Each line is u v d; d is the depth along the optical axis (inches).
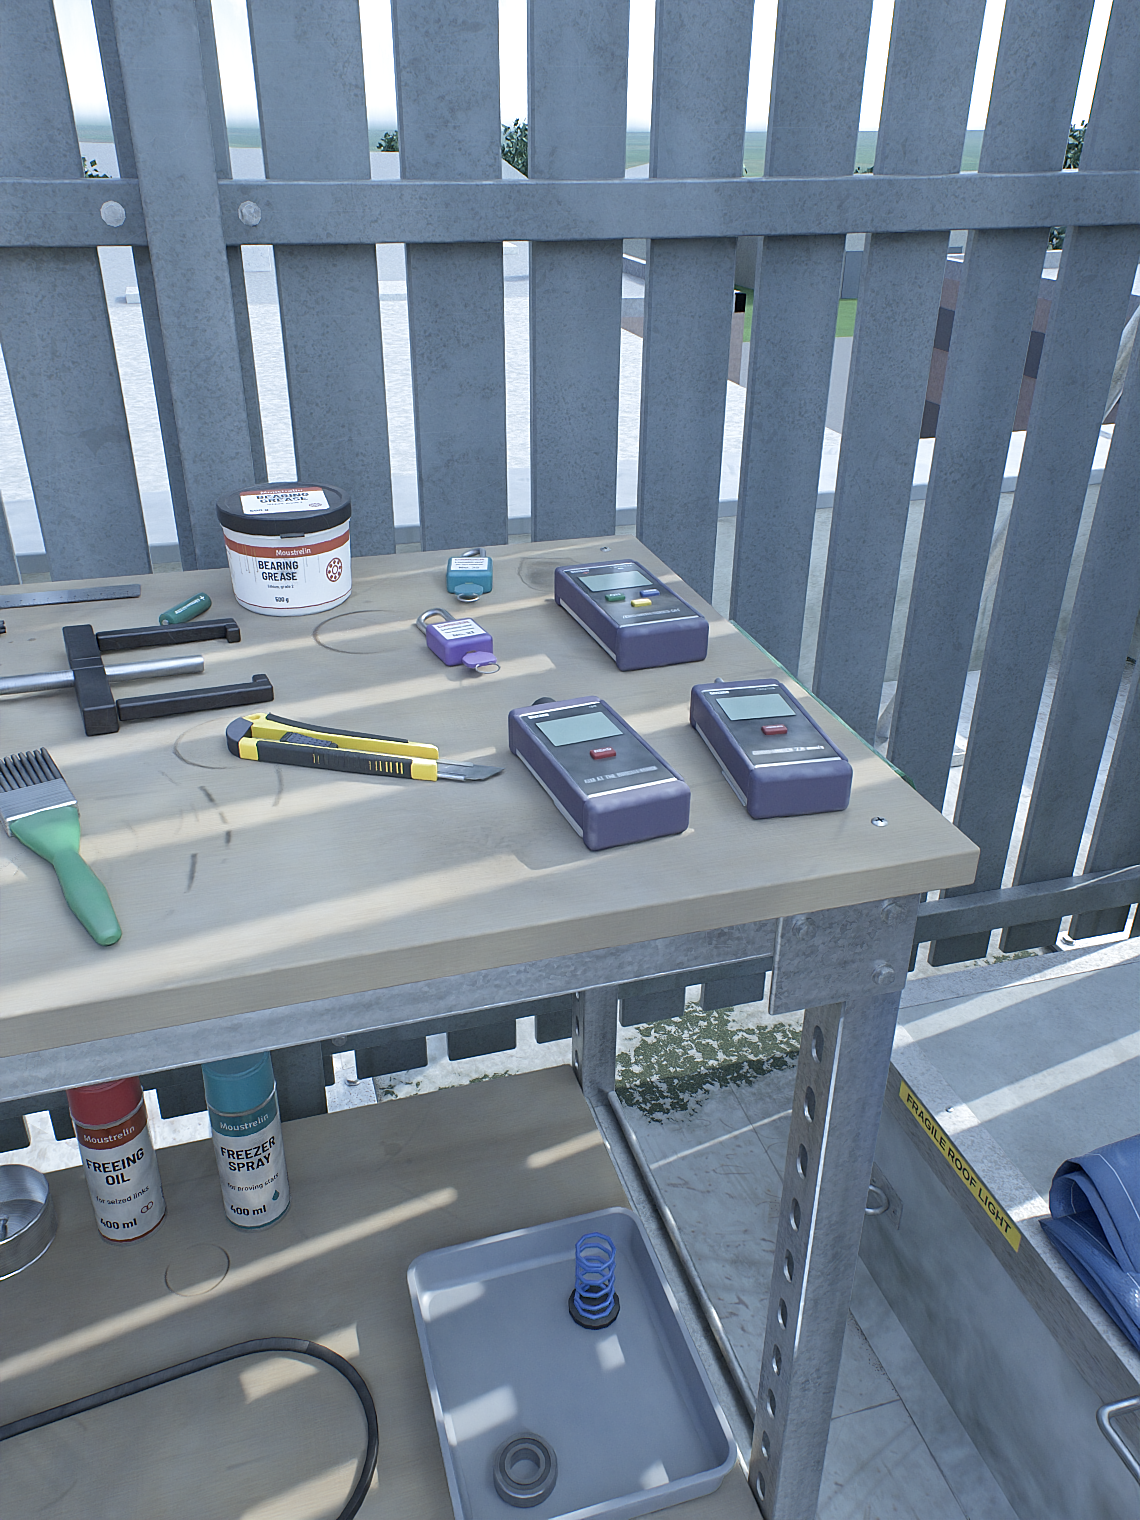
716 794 27.99
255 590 37.14
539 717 28.85
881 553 55.90
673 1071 67.66
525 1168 50.16
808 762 26.99
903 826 26.81
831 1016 28.76
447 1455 38.05
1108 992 53.84
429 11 41.01
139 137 37.22
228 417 41.57
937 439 54.46
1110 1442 36.37
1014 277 51.53
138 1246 46.73
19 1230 44.99
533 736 27.94
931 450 113.97
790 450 52.18
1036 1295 42.11
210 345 40.39
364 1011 24.22
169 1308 44.37
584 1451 39.70
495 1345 42.98
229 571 41.14
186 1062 23.53
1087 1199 42.66
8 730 30.55
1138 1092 48.41
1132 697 64.83
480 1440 39.99
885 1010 28.65
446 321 45.64
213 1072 43.88
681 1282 47.10
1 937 23.00
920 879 25.93
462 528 49.52
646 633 33.65
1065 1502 42.51
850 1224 32.04
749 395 50.74
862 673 58.73
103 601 38.52
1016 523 57.39
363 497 47.77
